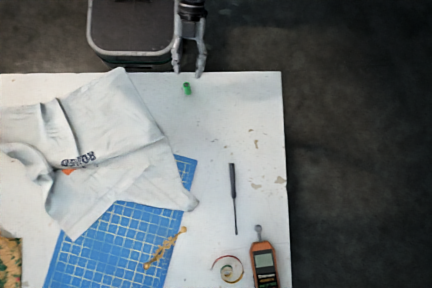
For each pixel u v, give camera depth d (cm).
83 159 86.3
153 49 155.6
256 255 83.8
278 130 91.6
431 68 185.8
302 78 182.9
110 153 87.4
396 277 168.6
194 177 89.1
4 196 87.1
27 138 89.2
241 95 92.8
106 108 91.0
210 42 184.6
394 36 188.0
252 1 188.8
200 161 89.8
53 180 84.4
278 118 92.1
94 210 86.7
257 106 92.5
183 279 85.2
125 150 87.7
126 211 87.1
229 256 84.8
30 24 183.3
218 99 92.5
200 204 88.1
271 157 90.5
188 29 76.2
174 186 87.9
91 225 86.3
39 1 185.5
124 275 84.7
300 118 179.6
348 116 180.4
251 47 184.8
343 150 177.6
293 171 175.2
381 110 181.4
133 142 88.3
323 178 175.1
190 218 87.5
